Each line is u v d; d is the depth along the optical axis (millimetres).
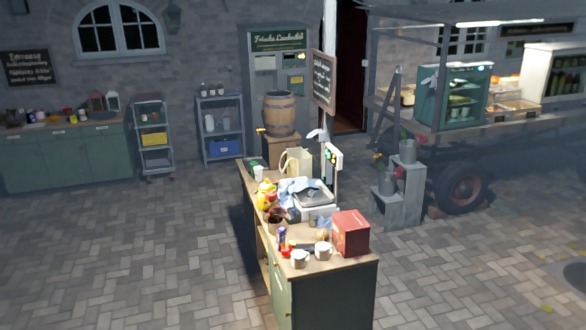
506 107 4216
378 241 4006
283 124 3429
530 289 3343
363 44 6545
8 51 4798
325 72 2811
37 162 4850
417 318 3082
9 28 4729
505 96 4395
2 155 4710
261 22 5520
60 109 5102
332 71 2677
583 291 3303
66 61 5030
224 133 5572
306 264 2357
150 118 5237
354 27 6747
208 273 3620
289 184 2943
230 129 5692
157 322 3105
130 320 3129
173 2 5103
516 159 5742
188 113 5716
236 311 3191
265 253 3505
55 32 4882
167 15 4896
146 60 5245
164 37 5269
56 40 4917
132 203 4825
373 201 4408
